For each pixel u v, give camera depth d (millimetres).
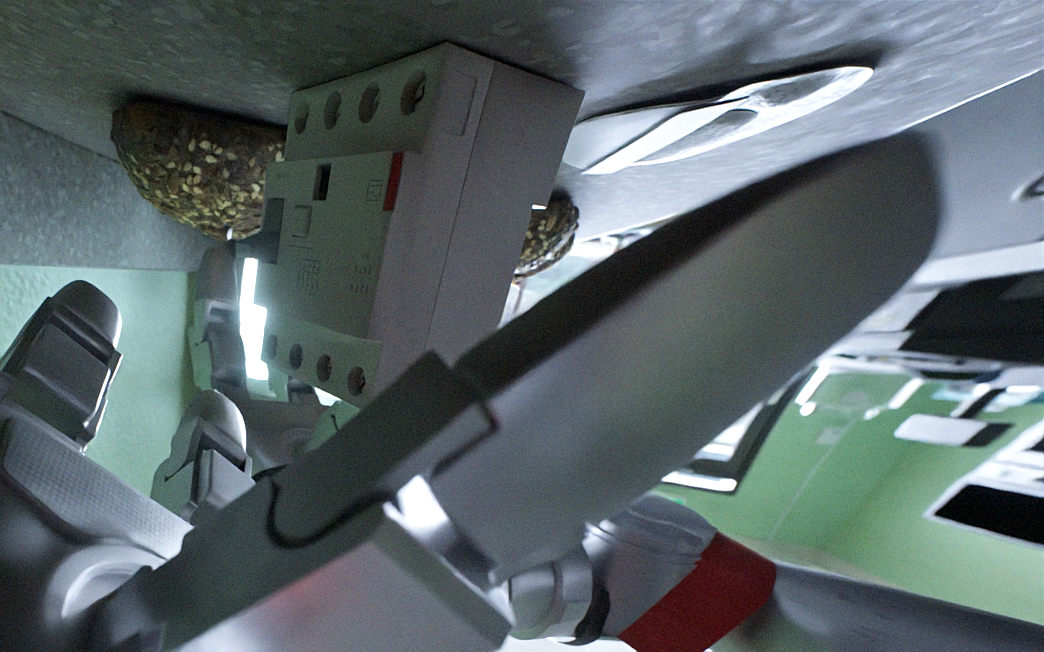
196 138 238
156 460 748
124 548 112
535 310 63
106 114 298
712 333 57
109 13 167
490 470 62
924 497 4633
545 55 148
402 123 155
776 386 63
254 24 151
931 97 210
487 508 65
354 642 71
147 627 82
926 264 60
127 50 192
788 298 58
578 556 299
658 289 55
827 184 54
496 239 171
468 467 62
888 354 1663
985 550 4319
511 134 160
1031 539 3437
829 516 5018
